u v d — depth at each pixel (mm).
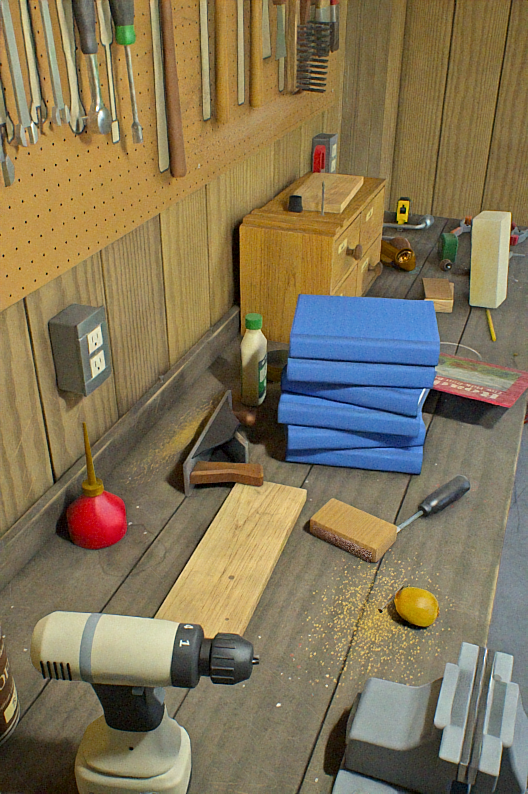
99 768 750
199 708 888
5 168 822
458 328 1749
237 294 1730
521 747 747
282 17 1527
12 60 826
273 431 1384
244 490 1206
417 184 3079
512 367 1591
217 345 1614
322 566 1089
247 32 1460
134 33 1021
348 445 1255
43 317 1058
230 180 1574
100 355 1116
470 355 1636
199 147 1358
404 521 1173
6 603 1027
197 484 1244
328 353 1172
